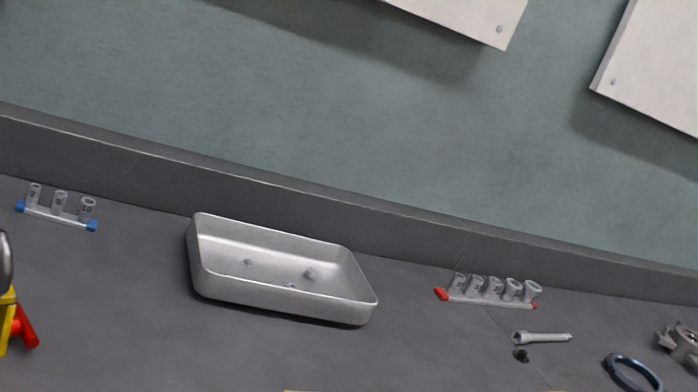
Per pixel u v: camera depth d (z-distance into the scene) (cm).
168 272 63.0
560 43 87.0
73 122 70.7
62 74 69.0
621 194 102.6
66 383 43.3
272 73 76.3
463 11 76.5
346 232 83.1
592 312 95.8
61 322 49.3
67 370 44.6
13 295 41.4
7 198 62.9
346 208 81.7
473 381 64.7
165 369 49.3
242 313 61.4
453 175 89.9
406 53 80.5
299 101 78.6
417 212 88.1
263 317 62.1
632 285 107.2
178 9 70.2
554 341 80.9
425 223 86.5
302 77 77.6
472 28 77.7
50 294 52.0
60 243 59.7
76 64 69.1
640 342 90.9
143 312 55.2
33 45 66.9
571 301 97.0
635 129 98.0
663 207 107.8
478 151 89.6
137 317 54.2
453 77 83.8
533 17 84.1
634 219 106.3
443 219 89.5
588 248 104.0
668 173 104.8
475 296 84.3
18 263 54.0
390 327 69.5
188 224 74.1
